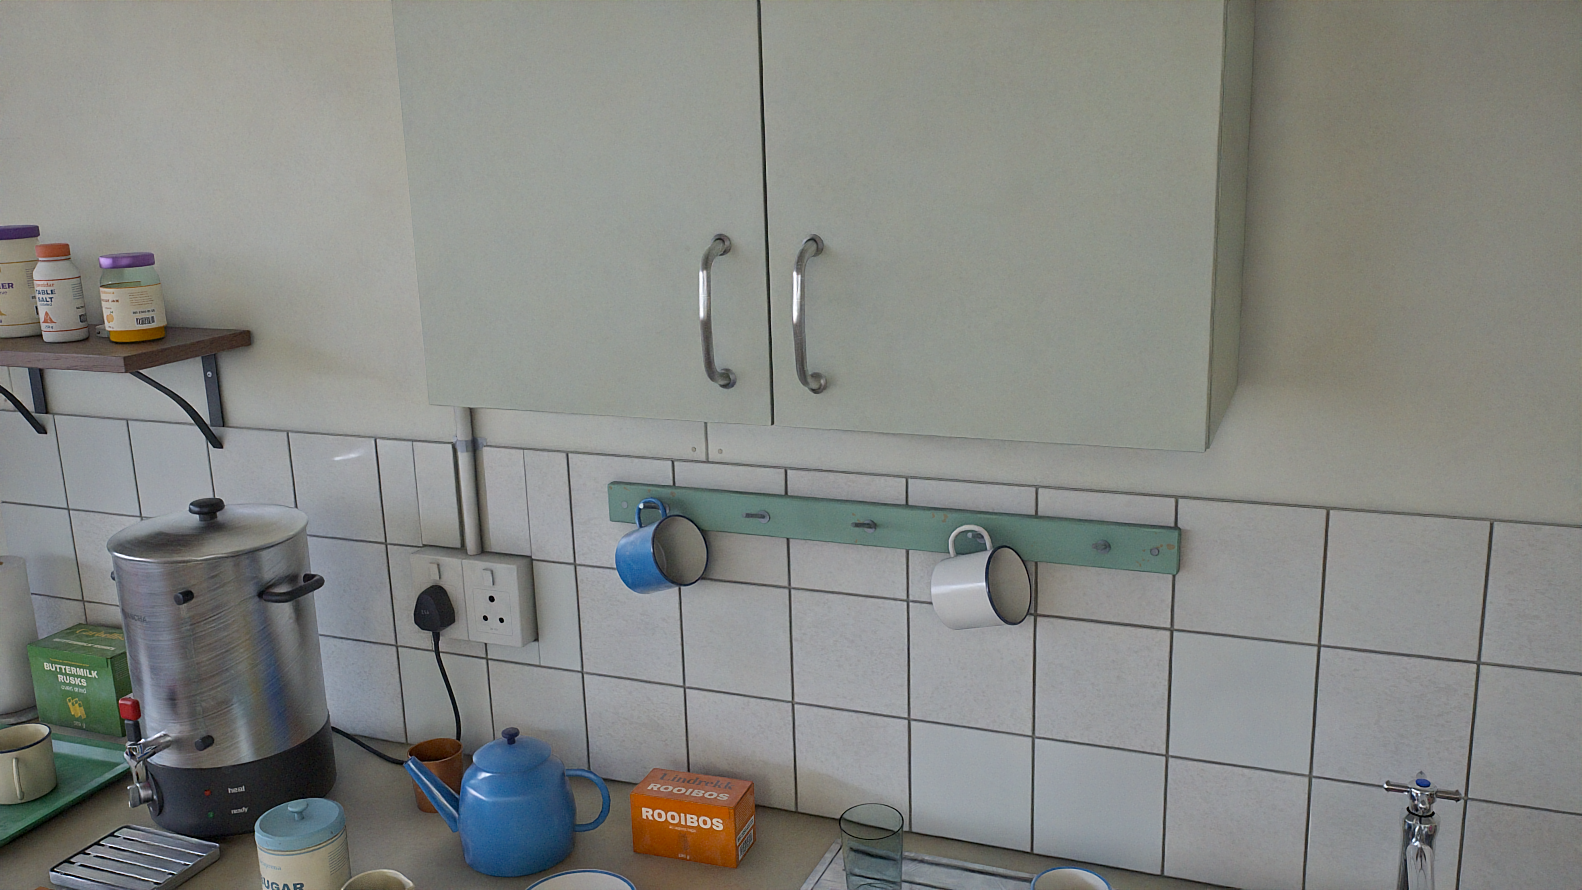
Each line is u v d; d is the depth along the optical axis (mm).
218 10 1822
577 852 1681
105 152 1954
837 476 1625
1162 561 1481
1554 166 1281
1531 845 1421
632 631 1788
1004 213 1181
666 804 1643
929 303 1225
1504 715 1401
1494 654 1392
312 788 1780
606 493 1754
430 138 1384
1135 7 1103
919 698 1651
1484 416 1353
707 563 1684
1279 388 1420
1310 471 1427
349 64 1763
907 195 1210
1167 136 1116
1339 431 1407
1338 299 1379
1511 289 1318
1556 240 1294
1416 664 1423
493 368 1420
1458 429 1364
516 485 1805
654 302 1330
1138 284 1152
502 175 1362
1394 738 1449
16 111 2001
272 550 1690
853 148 1219
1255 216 1391
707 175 1279
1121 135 1130
